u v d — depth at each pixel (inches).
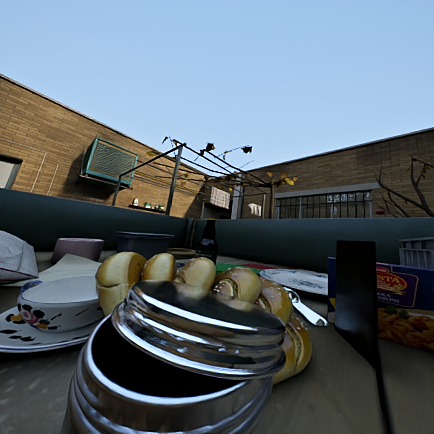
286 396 5.03
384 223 22.89
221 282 7.10
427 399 5.30
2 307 8.82
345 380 5.80
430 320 7.94
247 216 182.13
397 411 4.83
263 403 2.17
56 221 27.18
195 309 2.51
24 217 24.58
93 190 139.70
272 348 2.40
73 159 130.26
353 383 5.70
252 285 6.71
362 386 5.60
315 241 27.72
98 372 1.97
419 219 20.92
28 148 112.46
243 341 2.18
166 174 193.84
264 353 2.32
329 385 5.54
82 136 134.89
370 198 121.04
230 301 3.93
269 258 32.04
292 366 5.57
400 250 17.79
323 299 14.11
